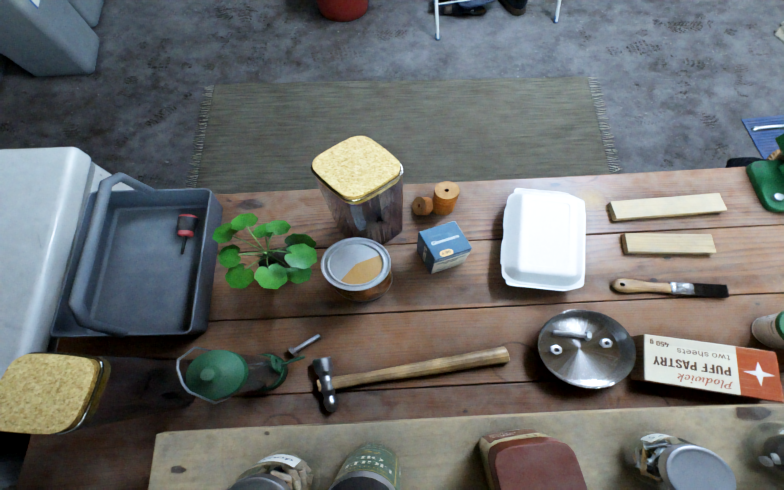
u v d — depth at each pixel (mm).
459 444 509
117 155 1947
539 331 746
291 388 721
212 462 509
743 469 494
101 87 2099
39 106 2062
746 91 1991
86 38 2102
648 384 709
